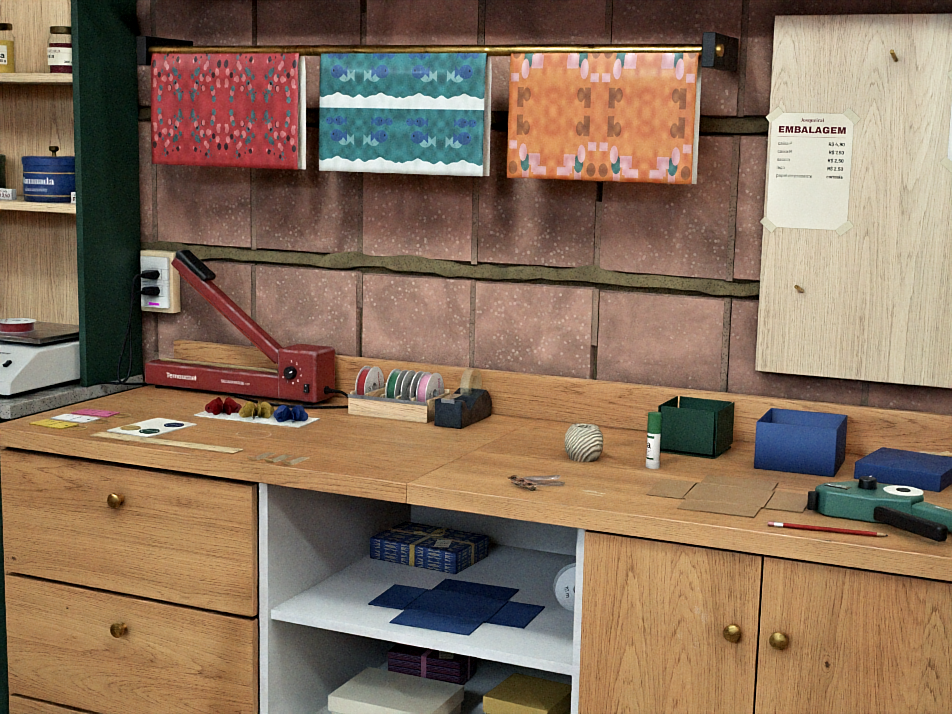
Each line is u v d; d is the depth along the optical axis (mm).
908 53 2462
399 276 2985
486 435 2688
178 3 3109
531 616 2498
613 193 2760
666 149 2509
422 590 2625
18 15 3251
